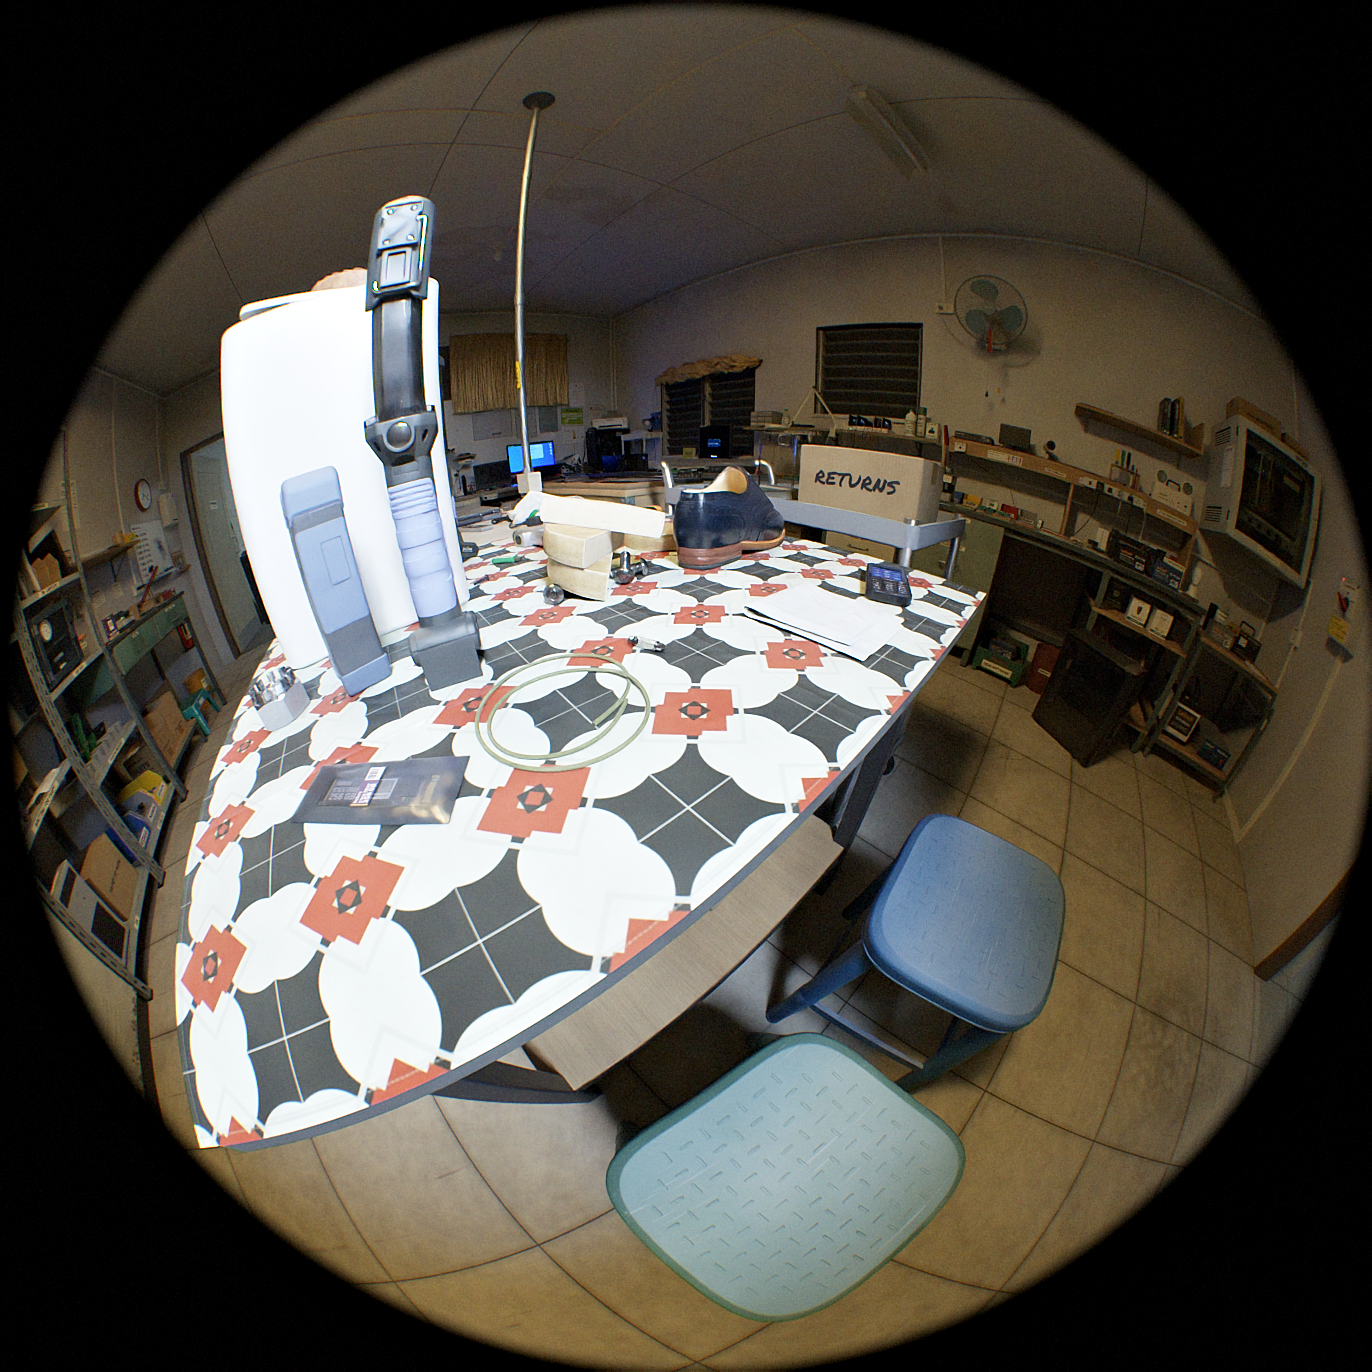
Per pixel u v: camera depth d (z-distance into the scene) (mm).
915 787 1118
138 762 561
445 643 229
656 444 3630
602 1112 435
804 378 2259
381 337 119
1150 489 966
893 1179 133
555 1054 398
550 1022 101
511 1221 196
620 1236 210
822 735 203
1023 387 1287
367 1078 54
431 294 189
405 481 175
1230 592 712
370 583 292
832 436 2170
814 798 166
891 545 534
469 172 555
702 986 507
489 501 3421
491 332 2519
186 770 927
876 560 529
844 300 1724
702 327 2582
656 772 181
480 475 3122
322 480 158
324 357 157
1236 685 772
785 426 2136
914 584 439
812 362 2149
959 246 991
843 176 768
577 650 285
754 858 157
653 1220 121
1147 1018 296
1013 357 1228
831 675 254
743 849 145
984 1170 214
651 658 273
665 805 165
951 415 1698
